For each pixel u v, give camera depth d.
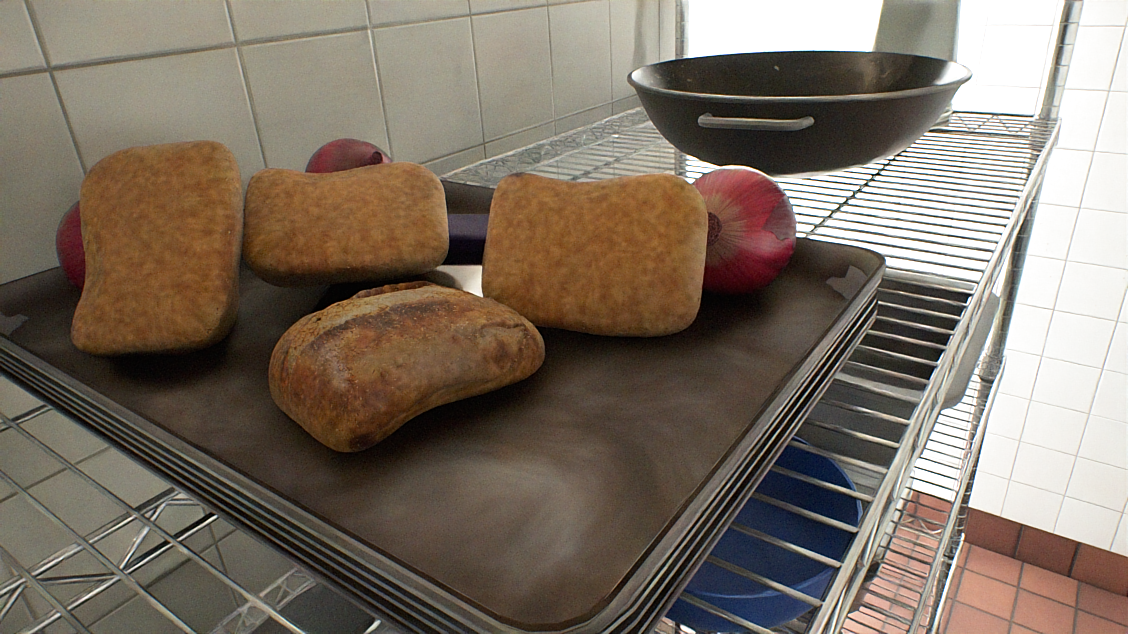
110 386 0.376
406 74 0.807
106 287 0.377
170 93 0.608
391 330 0.309
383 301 0.327
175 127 0.617
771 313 0.414
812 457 0.779
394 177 0.461
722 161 0.718
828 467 0.759
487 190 0.590
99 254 0.387
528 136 1.002
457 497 0.284
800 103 0.620
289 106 0.699
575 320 0.385
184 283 0.375
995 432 2.320
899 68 0.835
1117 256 1.947
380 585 0.231
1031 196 0.756
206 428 0.336
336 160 0.540
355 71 0.752
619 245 0.384
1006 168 2.018
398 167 0.469
